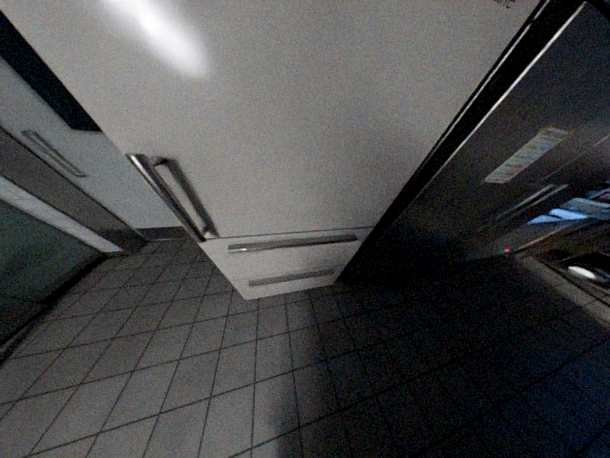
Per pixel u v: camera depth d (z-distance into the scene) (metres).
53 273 0.946
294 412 0.659
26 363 0.713
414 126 0.317
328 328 0.960
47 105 0.697
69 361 0.731
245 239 0.491
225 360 0.785
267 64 0.204
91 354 0.759
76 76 0.178
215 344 0.838
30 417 0.590
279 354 0.826
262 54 0.196
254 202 0.381
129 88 0.194
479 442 0.635
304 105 0.248
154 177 0.237
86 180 0.966
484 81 0.329
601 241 1.602
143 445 0.561
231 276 0.678
